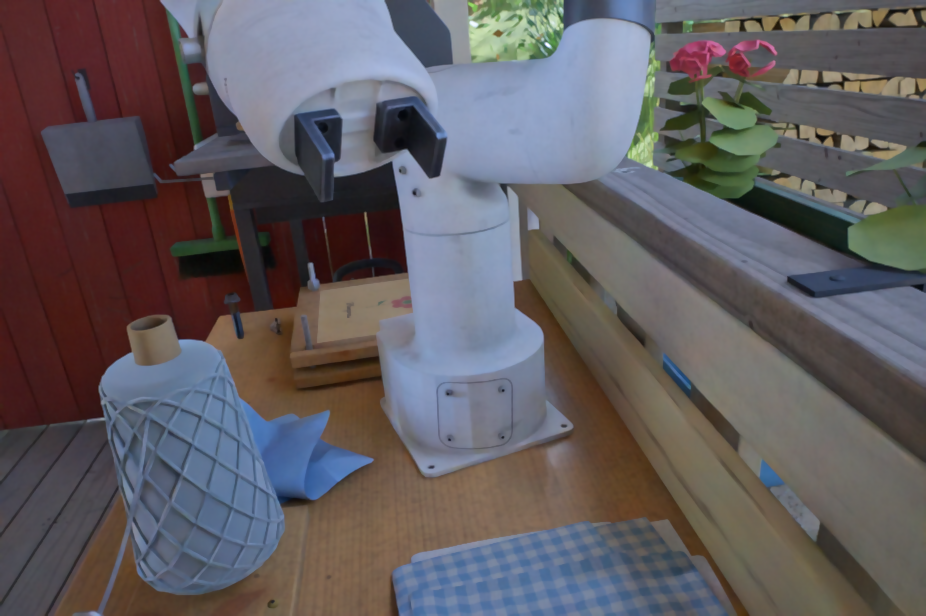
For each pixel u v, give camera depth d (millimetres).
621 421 539
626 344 512
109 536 456
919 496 246
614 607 355
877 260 336
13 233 1816
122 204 1825
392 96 241
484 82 414
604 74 377
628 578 373
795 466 330
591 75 377
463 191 455
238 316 749
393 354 517
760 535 328
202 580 357
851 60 1618
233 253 1876
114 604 396
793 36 1838
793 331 315
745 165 656
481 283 475
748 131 649
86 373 1998
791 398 327
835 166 1735
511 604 363
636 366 486
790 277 336
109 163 1742
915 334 275
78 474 1801
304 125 219
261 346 737
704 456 385
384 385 570
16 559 1494
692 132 2543
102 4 1633
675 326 463
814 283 326
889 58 1492
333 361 621
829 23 2466
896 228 352
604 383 575
